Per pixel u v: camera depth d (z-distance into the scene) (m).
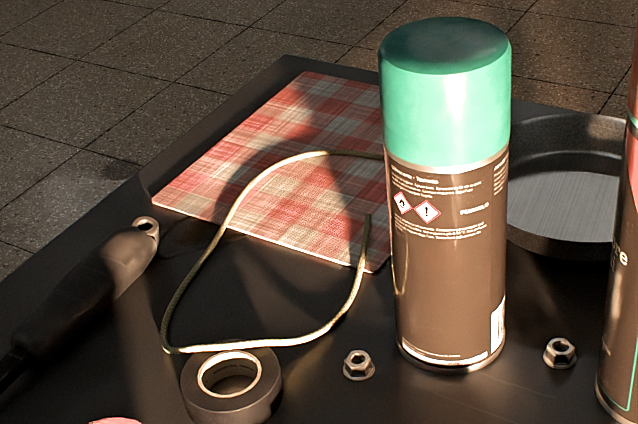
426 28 0.462
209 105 2.691
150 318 0.607
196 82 2.812
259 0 3.249
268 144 0.758
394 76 0.438
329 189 0.698
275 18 3.117
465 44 0.444
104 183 2.420
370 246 0.639
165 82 2.833
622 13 2.885
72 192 2.401
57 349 0.584
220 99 2.713
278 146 0.754
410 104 0.440
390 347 0.564
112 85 2.853
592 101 2.493
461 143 0.446
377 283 0.612
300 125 0.776
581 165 0.670
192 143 0.776
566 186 0.652
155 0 3.343
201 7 3.252
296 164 0.730
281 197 0.696
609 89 2.533
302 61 0.873
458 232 0.479
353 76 0.840
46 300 0.594
